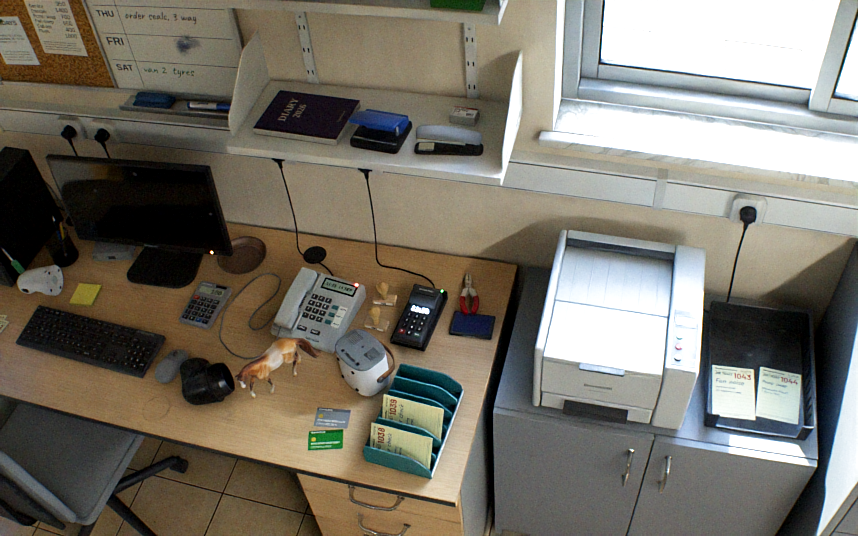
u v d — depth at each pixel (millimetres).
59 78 2231
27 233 2415
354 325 2208
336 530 2285
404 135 1830
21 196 2362
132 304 2316
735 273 2131
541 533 2442
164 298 2322
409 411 1931
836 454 1807
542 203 2133
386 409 1950
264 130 1881
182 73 2101
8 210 2318
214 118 2102
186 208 2163
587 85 1994
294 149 1851
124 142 2319
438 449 1936
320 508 2194
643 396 1848
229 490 2733
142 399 2095
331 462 1939
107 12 2007
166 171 2087
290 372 2121
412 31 1843
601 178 1966
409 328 2141
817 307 2139
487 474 2393
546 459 2102
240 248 2424
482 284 2270
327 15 1868
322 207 2367
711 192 1905
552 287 1932
